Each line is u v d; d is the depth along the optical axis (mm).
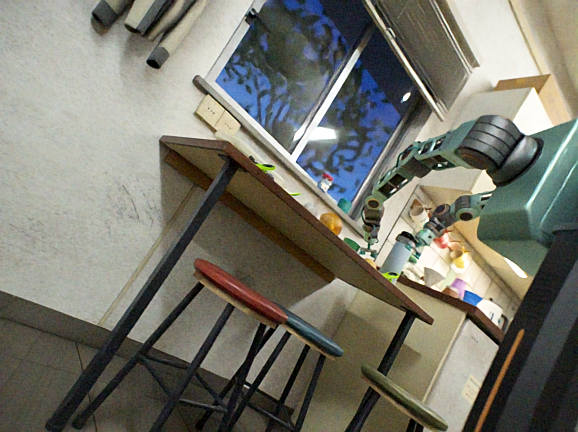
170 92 1516
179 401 957
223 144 1052
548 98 2312
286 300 1978
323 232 1266
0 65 1268
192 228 1072
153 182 1537
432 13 2071
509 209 942
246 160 1078
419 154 1282
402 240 1739
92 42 1369
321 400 2038
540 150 971
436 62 2127
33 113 1321
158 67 1391
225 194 1667
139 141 1488
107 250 1497
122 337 1029
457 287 2409
